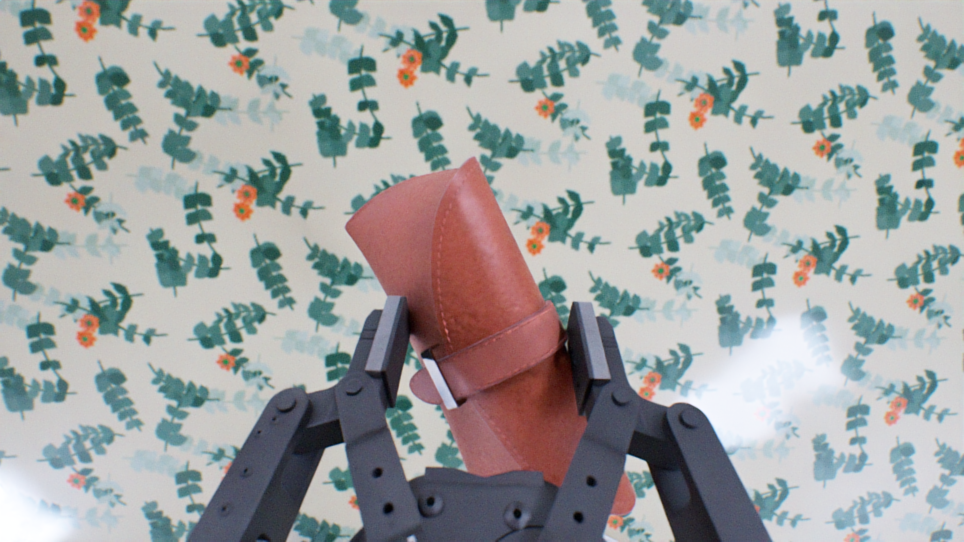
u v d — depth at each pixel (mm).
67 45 289
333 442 127
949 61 322
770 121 322
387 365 132
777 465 363
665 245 331
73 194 303
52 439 327
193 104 298
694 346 344
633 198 324
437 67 304
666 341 342
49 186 301
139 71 294
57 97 293
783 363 350
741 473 363
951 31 319
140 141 300
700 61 313
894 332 352
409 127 308
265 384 330
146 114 298
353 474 99
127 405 326
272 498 104
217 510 97
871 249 340
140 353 321
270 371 328
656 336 341
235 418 332
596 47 307
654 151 320
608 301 335
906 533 380
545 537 88
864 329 350
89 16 287
